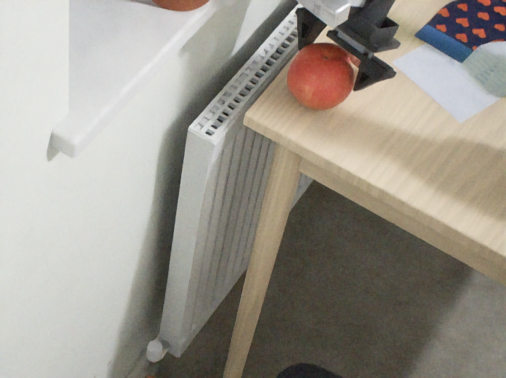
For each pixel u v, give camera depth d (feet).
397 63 4.619
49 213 3.934
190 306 5.568
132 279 5.269
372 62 4.135
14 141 3.391
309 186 7.254
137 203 4.754
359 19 4.150
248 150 4.989
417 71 4.596
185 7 3.945
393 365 6.446
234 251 5.808
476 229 4.097
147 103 4.245
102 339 5.336
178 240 5.109
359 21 4.152
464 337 6.590
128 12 3.953
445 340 6.570
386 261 6.909
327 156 4.282
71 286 4.542
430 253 6.965
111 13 3.945
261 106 4.430
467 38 4.723
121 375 6.014
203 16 4.012
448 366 6.461
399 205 4.198
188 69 4.462
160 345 5.669
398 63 4.620
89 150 3.966
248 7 4.737
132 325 5.691
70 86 3.712
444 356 6.501
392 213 4.462
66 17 3.278
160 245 5.398
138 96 4.123
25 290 4.107
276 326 6.571
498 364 6.486
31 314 4.293
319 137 4.342
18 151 3.452
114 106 3.695
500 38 4.733
